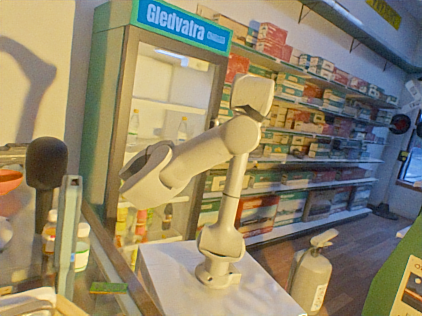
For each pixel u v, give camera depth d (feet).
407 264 4.774
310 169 10.712
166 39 4.297
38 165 1.961
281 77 7.898
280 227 9.915
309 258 4.763
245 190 7.999
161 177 1.625
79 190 1.398
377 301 5.124
